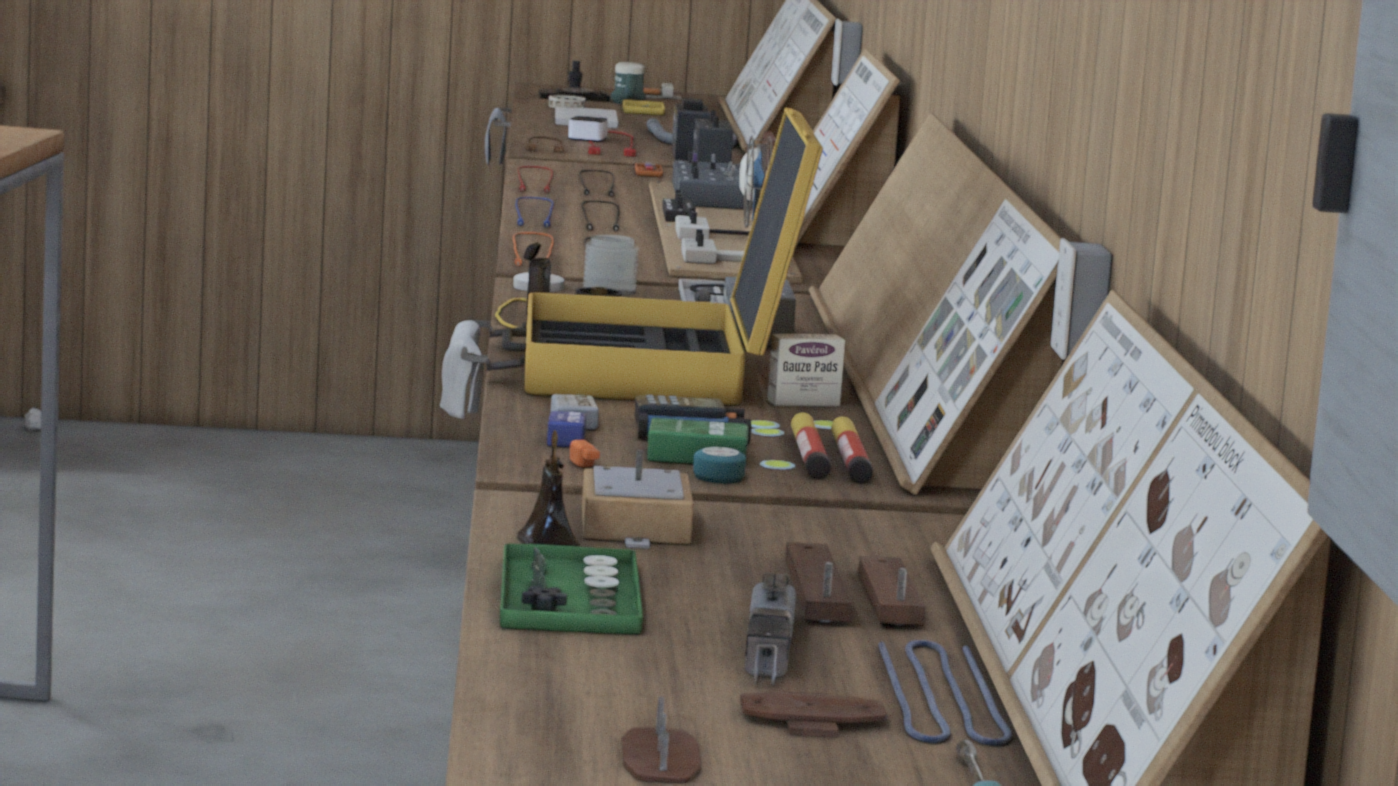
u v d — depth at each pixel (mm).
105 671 5507
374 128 7316
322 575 6219
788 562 3085
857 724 2605
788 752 2520
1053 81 3728
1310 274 2468
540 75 7308
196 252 7358
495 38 7285
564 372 3813
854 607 2963
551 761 2459
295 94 7291
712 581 3022
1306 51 2520
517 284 4553
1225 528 2415
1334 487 1904
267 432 7435
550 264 4338
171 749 5116
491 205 7367
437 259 7388
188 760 5068
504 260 4789
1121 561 2606
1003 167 4081
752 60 6997
